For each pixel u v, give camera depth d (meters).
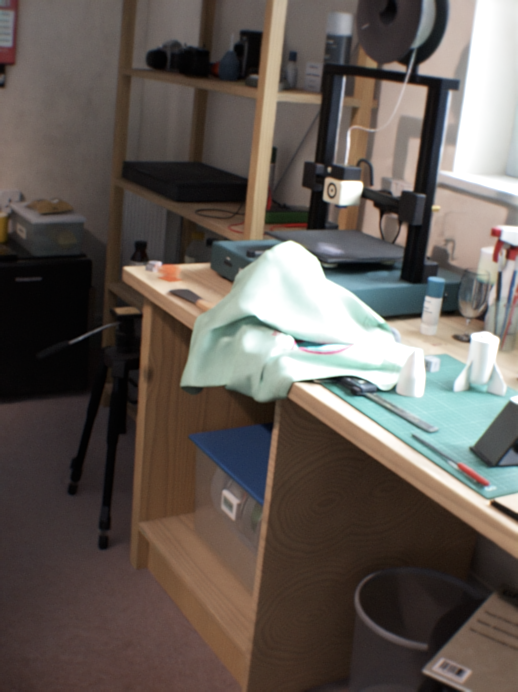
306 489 1.590
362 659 1.615
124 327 2.183
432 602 1.892
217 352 1.512
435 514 1.791
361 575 1.745
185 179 2.536
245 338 1.479
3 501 2.396
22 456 2.660
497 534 1.006
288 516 1.592
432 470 1.114
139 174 2.676
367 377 1.394
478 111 1.927
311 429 1.547
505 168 2.023
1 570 2.086
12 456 2.653
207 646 1.900
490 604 1.313
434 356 1.532
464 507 1.052
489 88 1.920
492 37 1.877
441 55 1.943
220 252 1.868
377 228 2.206
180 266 1.967
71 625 1.919
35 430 2.838
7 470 2.567
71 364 3.051
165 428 2.053
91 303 2.973
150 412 2.018
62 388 3.065
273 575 1.625
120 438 2.846
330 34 2.095
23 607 1.960
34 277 2.878
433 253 2.036
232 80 2.346
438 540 1.826
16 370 2.957
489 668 1.165
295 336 1.478
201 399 2.075
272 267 1.512
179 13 3.041
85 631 1.904
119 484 2.558
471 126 1.931
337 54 2.101
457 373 1.460
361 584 1.679
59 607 1.976
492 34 1.874
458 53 1.896
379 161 2.174
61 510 2.385
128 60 2.684
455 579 1.724
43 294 2.914
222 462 1.905
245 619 1.783
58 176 3.312
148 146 3.353
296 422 1.525
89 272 2.968
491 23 1.863
